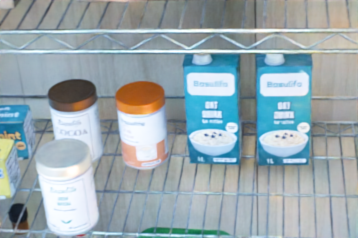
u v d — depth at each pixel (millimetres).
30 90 1589
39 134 1642
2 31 1005
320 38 1465
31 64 1558
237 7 1450
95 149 1456
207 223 1716
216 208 1693
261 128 1382
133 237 1758
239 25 1468
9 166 1370
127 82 1556
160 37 1498
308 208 1667
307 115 1363
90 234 1296
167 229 1619
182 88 1550
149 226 1737
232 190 1664
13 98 1603
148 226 1738
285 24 974
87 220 1294
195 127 1399
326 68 1495
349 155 1589
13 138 1456
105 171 1673
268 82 1335
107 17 1488
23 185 1716
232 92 1353
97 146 1458
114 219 1738
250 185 1652
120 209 1722
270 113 1365
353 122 1523
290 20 1453
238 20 1463
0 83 1588
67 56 1540
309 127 1376
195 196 1682
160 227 1625
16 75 1575
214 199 1681
